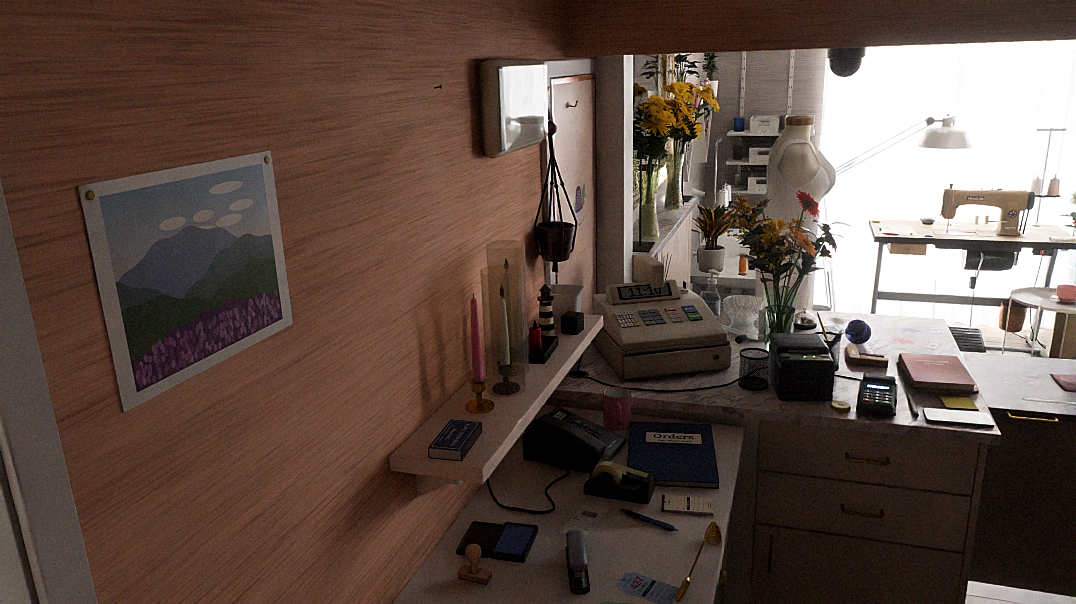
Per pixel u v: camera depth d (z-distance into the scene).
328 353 1.198
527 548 1.566
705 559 1.539
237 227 0.984
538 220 2.119
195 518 0.948
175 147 0.881
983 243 4.575
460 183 1.621
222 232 0.959
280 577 1.118
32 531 0.727
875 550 2.090
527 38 1.949
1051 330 5.276
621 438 1.991
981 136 5.011
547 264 2.189
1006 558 2.666
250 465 1.039
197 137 0.912
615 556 1.558
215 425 0.971
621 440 1.982
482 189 1.735
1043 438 2.520
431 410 1.557
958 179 5.074
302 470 1.152
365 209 1.274
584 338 1.950
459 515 1.717
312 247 1.142
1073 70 4.755
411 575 1.518
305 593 1.179
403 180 1.389
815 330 2.628
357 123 1.235
